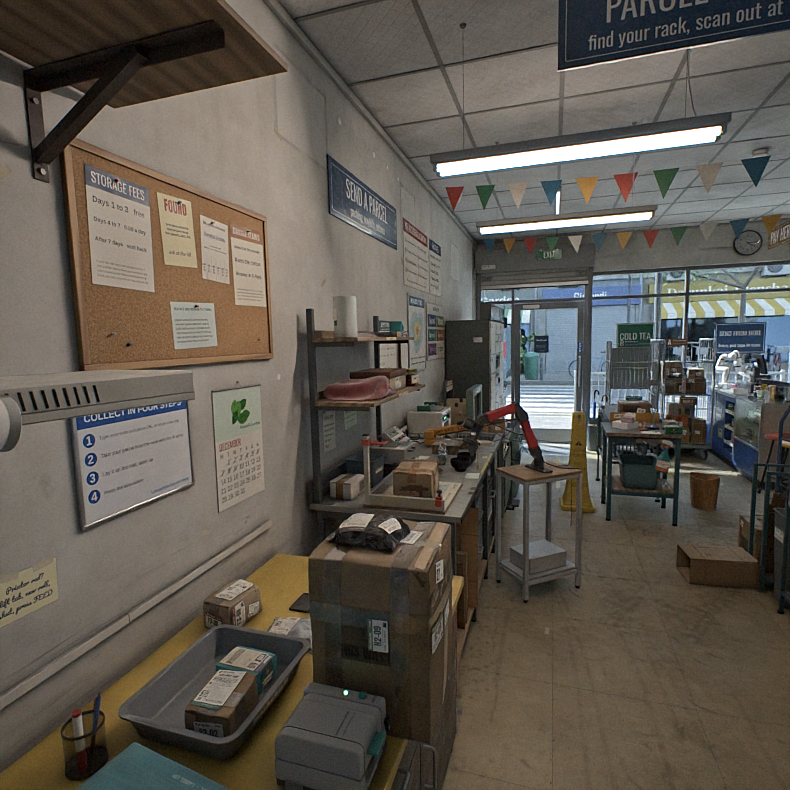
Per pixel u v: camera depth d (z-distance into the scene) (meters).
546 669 2.465
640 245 6.962
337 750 0.958
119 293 1.358
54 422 1.198
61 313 1.212
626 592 3.180
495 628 2.823
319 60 2.462
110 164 1.326
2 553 1.088
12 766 1.085
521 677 2.412
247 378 1.953
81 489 1.258
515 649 2.629
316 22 2.240
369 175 3.207
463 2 2.131
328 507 2.390
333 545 1.208
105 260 1.313
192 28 0.977
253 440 1.992
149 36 1.007
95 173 1.281
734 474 5.738
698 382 6.274
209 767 1.070
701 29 1.565
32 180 1.140
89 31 0.987
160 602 1.532
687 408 6.662
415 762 1.373
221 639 1.457
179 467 1.593
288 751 0.995
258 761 1.082
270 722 1.193
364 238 3.137
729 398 6.015
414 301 4.251
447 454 3.367
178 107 1.578
